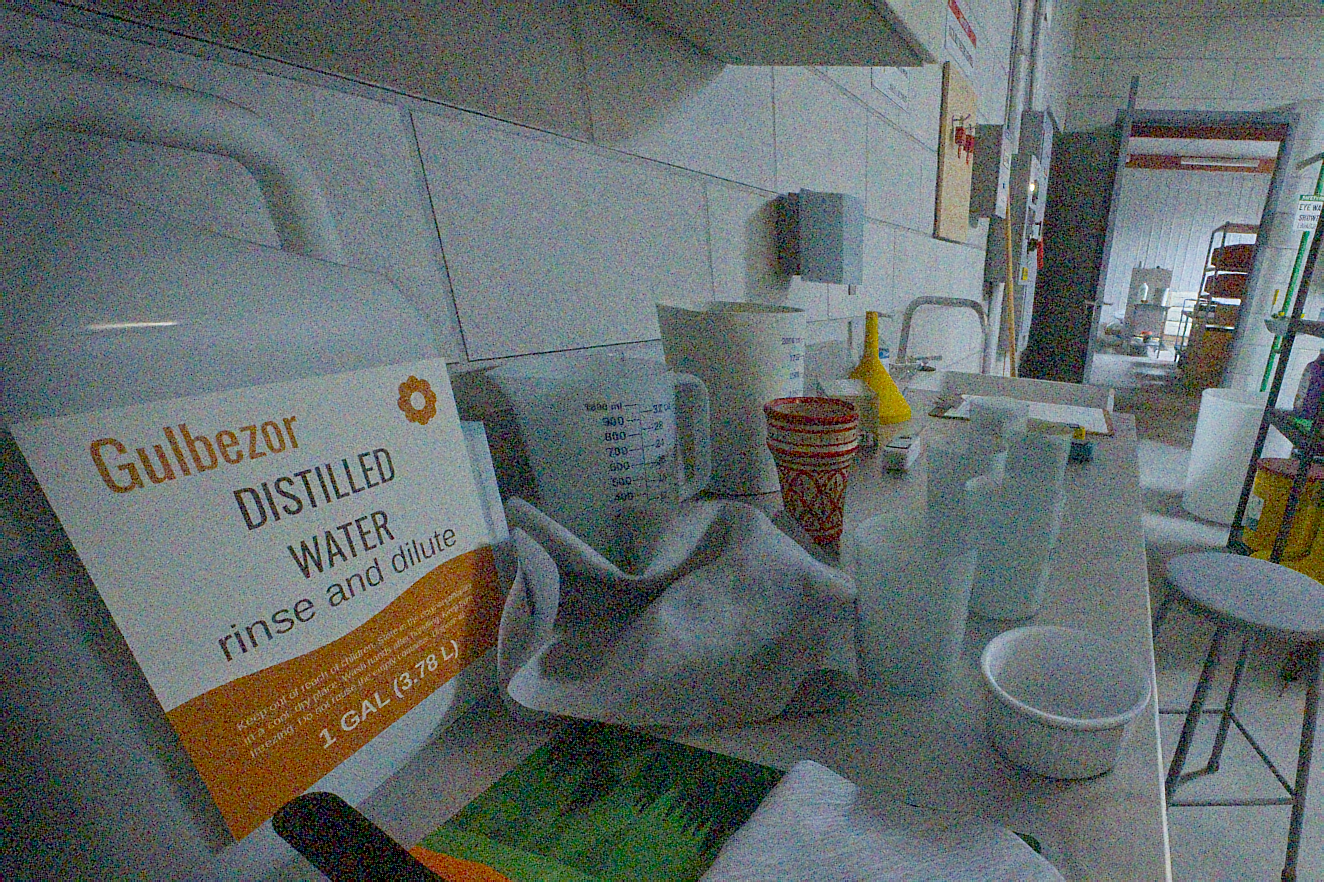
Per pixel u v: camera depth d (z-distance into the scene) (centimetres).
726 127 88.7
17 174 18.0
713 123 86.0
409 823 26.7
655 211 78.4
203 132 23.4
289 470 22.8
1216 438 330.8
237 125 24.3
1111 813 29.9
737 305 70.2
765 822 26.2
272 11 42.0
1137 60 403.1
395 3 48.5
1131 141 1200.2
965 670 39.9
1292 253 421.1
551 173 63.7
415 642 28.9
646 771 30.0
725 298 95.2
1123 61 405.2
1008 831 28.0
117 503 18.2
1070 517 67.1
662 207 79.4
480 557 32.4
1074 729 29.6
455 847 25.5
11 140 18.8
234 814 22.0
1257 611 112.5
